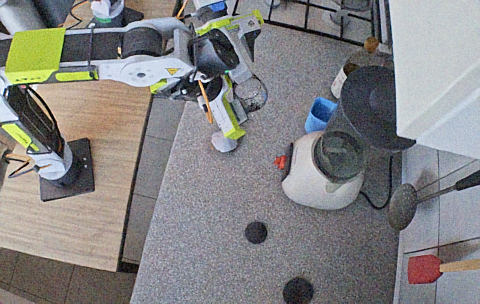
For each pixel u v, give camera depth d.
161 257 0.723
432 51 0.217
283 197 0.797
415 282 0.549
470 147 0.241
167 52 0.482
